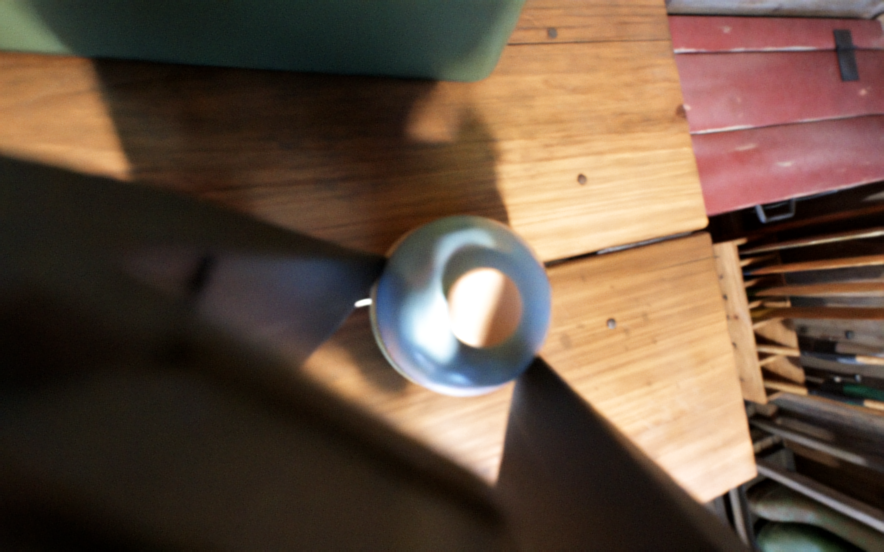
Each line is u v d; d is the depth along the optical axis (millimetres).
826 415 950
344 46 98
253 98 106
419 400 117
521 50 132
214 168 102
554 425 71
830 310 820
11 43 85
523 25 133
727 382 155
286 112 108
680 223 151
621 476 50
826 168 615
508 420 91
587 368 135
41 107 92
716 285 156
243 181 104
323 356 109
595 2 143
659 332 146
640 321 143
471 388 83
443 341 76
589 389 135
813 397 929
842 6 654
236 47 94
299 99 110
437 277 76
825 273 926
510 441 84
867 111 654
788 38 600
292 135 109
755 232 985
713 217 1132
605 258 140
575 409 68
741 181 556
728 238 1067
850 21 650
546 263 193
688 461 148
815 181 606
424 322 75
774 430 1061
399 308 77
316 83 111
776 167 579
